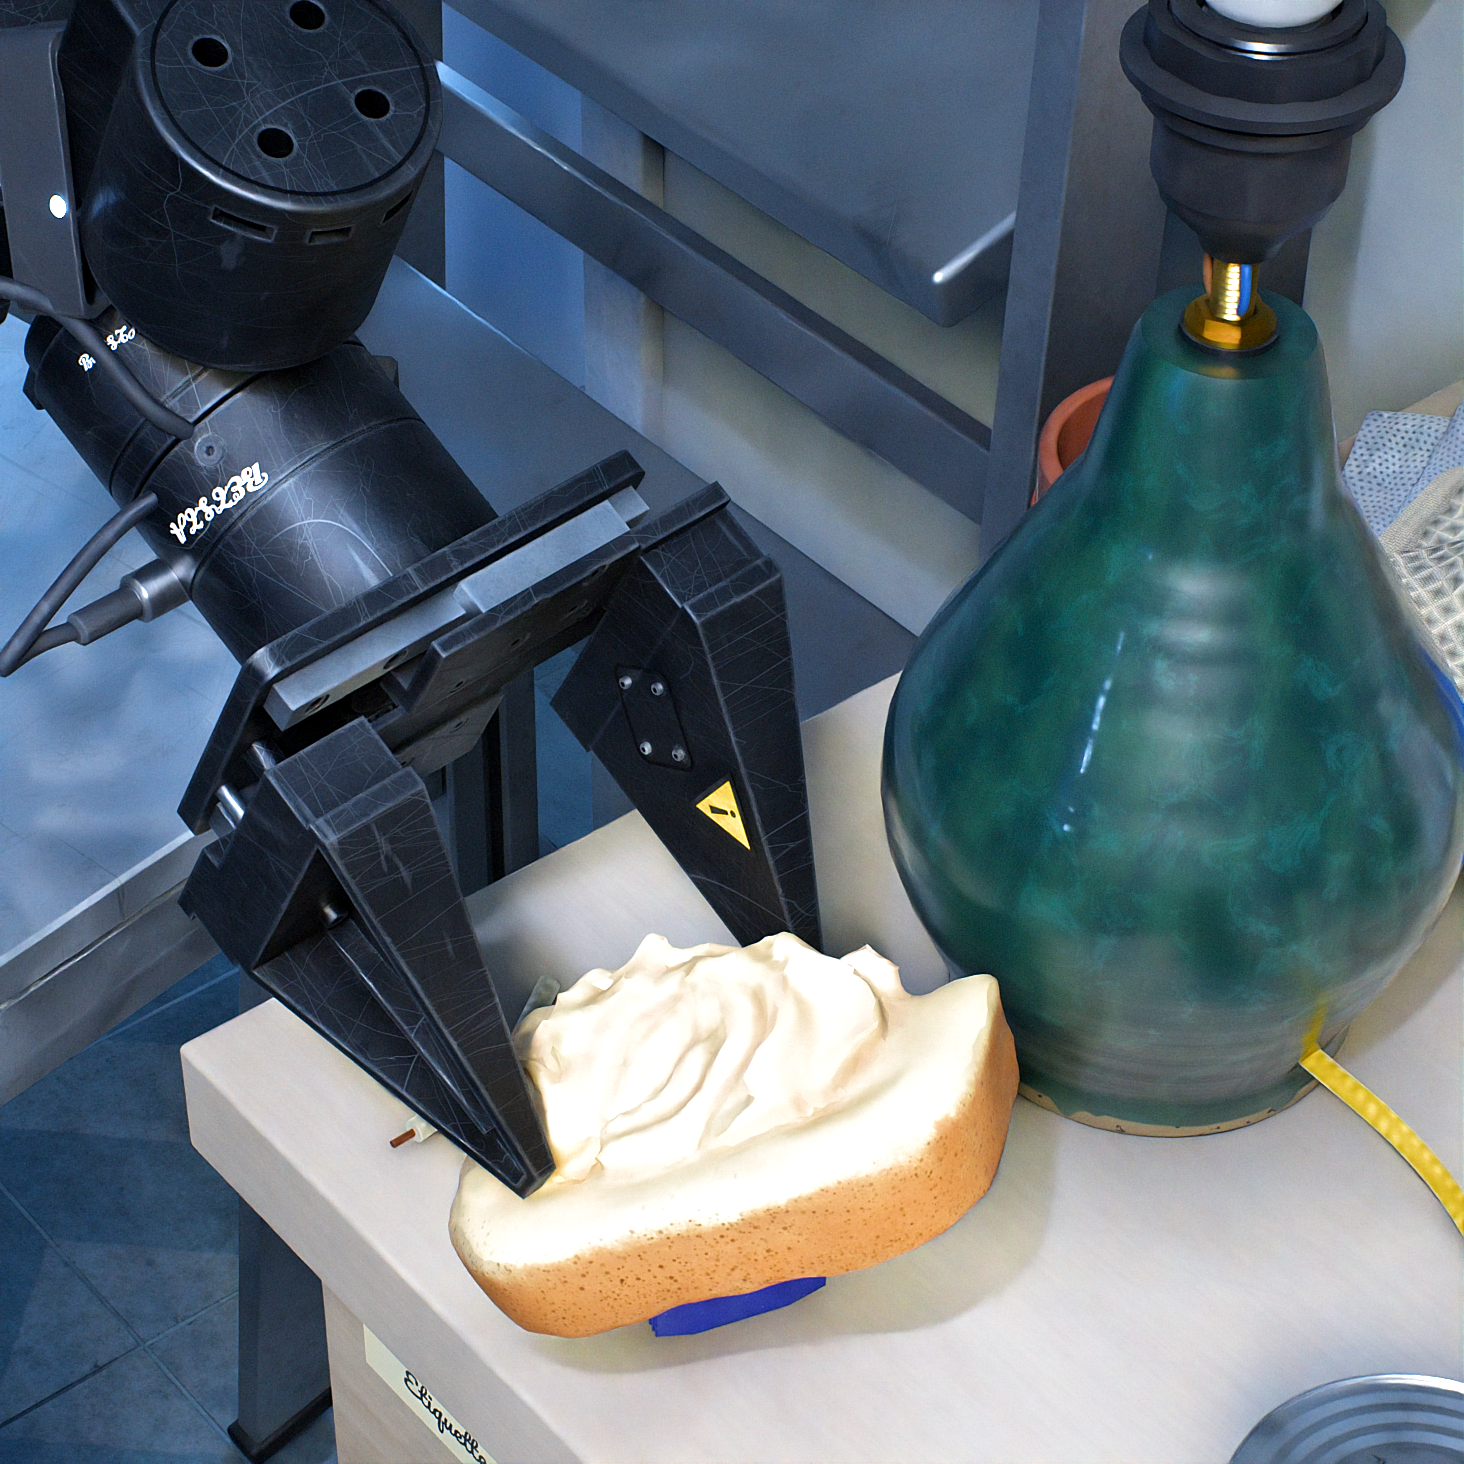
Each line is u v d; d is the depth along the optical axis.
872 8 1.194
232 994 2.194
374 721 0.734
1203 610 0.786
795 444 1.680
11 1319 1.995
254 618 0.737
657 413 1.759
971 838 0.817
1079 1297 0.832
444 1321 0.827
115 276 0.711
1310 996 0.819
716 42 1.199
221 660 1.078
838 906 0.933
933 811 0.827
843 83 1.173
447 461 0.752
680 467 1.390
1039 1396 0.809
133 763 1.041
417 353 1.461
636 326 1.721
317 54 0.692
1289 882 0.798
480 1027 0.718
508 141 1.442
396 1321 0.850
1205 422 0.770
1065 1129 0.873
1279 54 0.715
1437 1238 0.847
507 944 0.921
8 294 0.728
